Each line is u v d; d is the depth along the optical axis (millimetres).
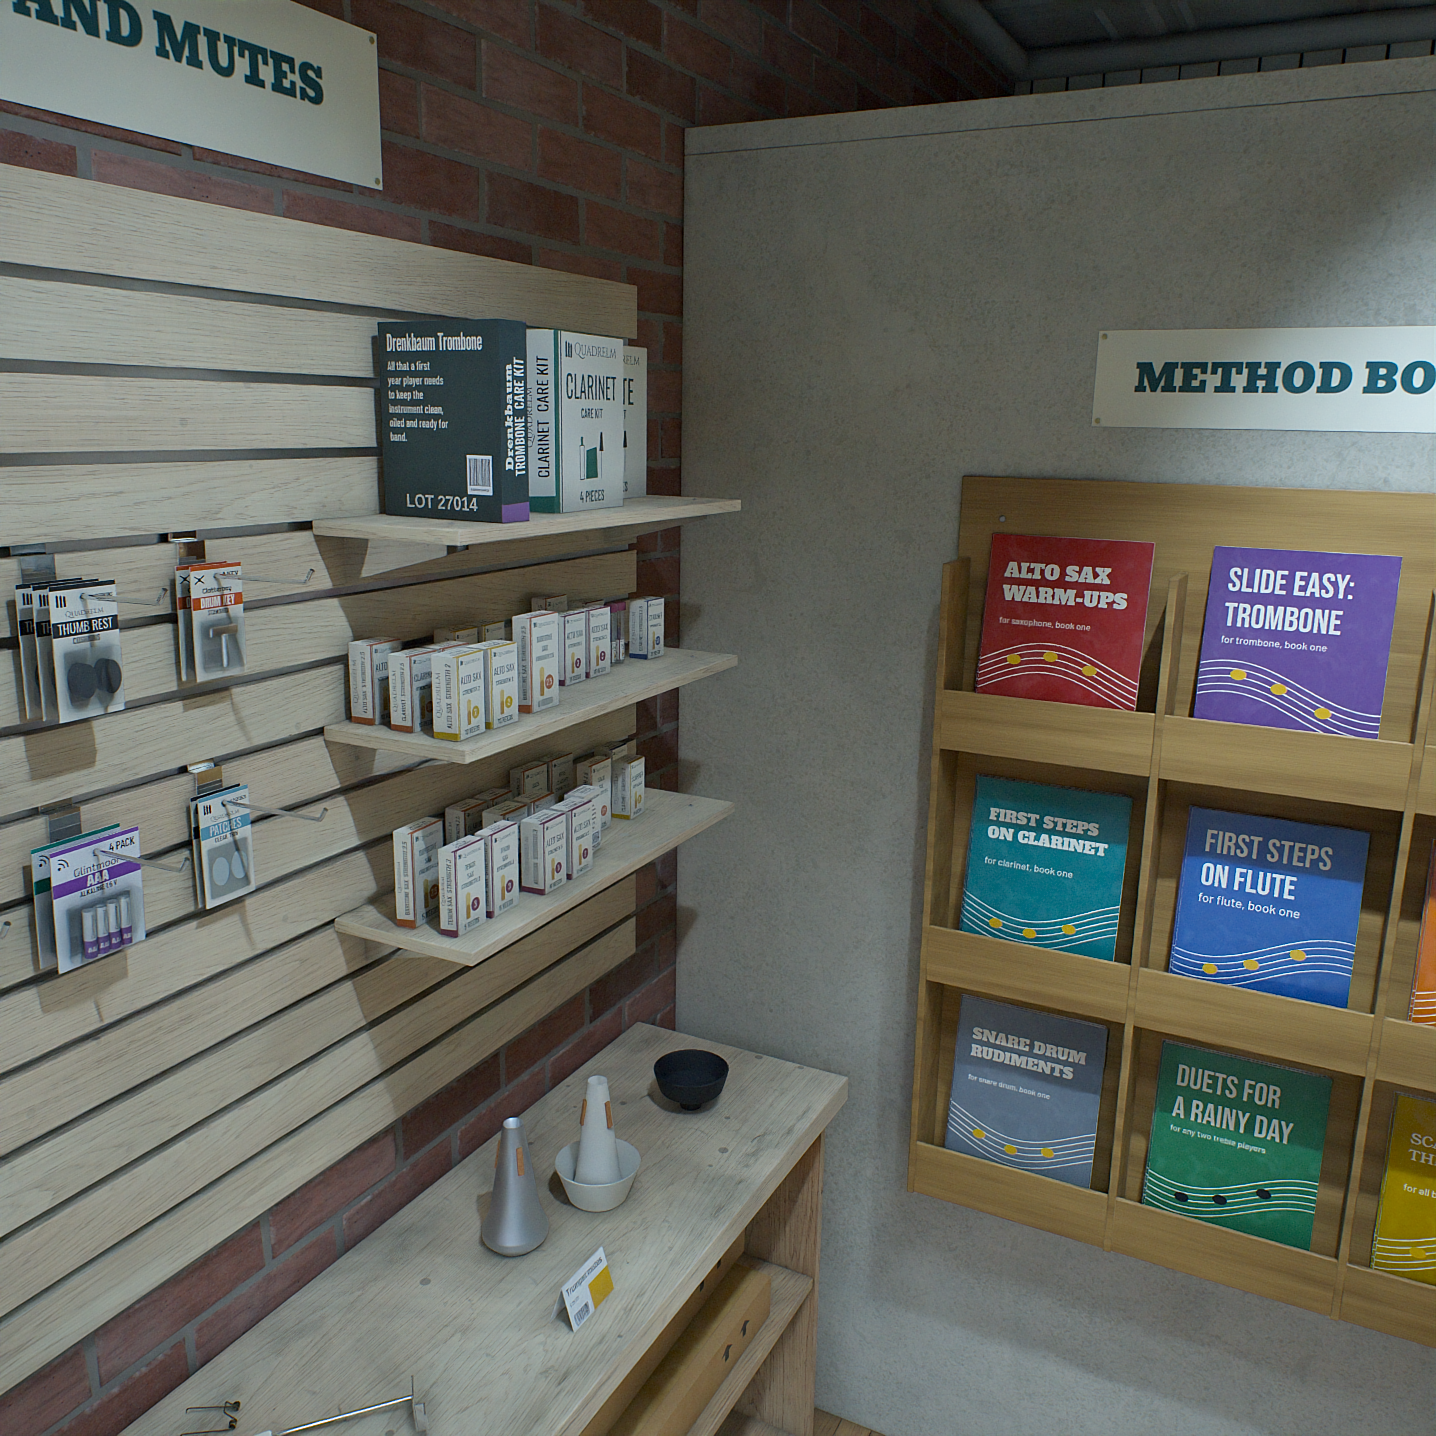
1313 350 1637
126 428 1140
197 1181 1320
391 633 1486
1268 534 1694
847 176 1873
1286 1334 1908
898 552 1950
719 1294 1919
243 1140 1372
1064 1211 1914
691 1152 1786
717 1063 1928
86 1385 1253
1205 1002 1754
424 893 1437
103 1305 1232
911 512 1928
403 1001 1586
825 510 1991
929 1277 2178
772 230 1942
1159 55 3295
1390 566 1628
